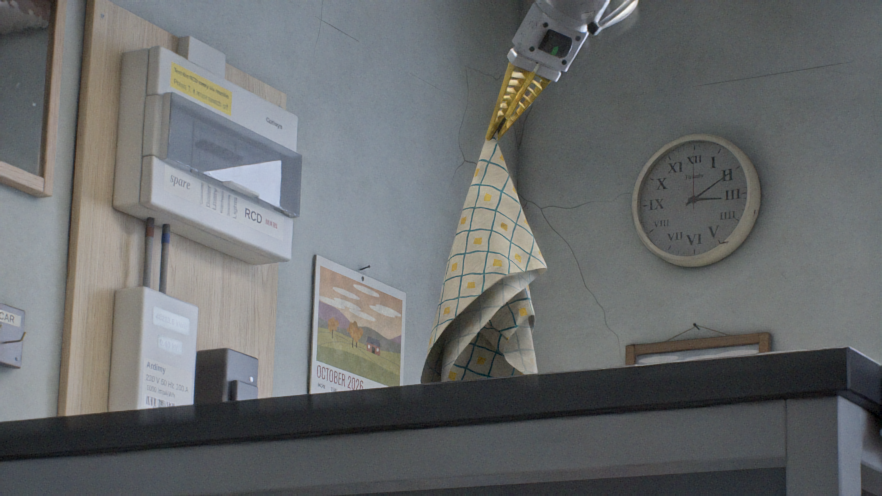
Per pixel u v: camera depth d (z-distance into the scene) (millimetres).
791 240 4316
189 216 3489
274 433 1575
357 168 4110
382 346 4109
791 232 4321
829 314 4242
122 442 1639
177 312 3465
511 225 2543
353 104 4124
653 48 4561
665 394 1433
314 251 3957
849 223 4267
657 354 4390
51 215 3352
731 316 4343
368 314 4078
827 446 1383
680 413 1436
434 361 2519
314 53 4027
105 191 3435
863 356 1401
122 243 3458
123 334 3398
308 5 4027
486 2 4611
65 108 3406
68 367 3319
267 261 3724
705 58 4500
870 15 4343
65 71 3413
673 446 1433
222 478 1600
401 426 1527
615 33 4613
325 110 4040
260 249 3653
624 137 4552
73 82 3428
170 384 3430
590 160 4578
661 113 4521
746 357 1412
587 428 1466
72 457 1671
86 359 3354
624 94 4573
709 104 4474
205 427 1605
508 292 2493
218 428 1599
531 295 4571
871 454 1425
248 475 1589
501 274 2490
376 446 1543
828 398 1389
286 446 1579
